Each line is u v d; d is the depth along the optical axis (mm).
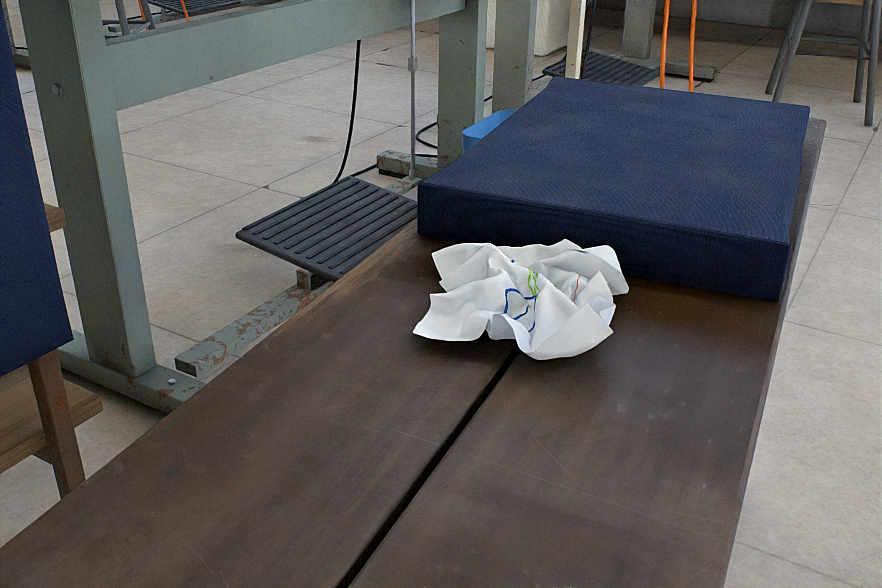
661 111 747
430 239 599
